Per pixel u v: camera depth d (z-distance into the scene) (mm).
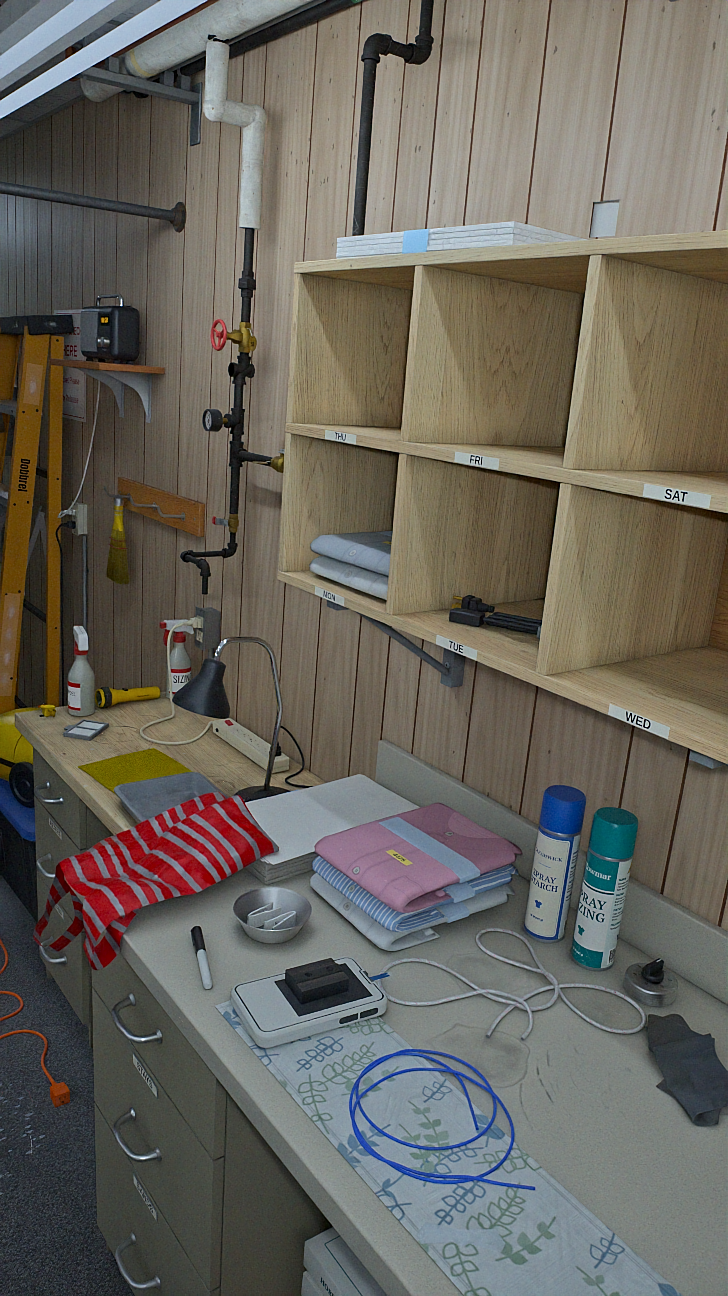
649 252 932
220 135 2227
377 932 1395
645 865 1446
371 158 1785
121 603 3023
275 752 1966
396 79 1703
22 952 2727
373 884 1395
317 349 1477
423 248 1238
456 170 1607
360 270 1321
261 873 1552
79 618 3355
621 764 1463
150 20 1254
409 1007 1271
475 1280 879
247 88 2107
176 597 2687
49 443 3139
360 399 1551
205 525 2496
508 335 1318
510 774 1665
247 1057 1152
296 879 1570
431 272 1210
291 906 1458
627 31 1304
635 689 1084
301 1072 1133
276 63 2005
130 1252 1645
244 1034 1190
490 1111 1096
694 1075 1169
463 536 1372
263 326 2160
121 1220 1664
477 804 1709
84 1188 1960
